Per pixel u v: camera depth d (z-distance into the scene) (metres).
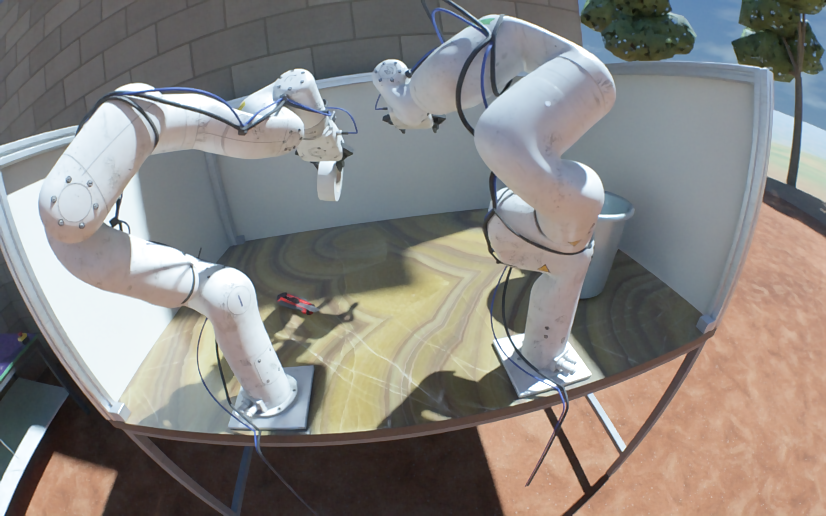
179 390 0.630
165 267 0.355
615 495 0.916
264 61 1.178
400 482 1.208
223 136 0.383
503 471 1.185
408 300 0.907
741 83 0.351
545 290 0.518
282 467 1.292
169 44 1.036
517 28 0.268
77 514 0.732
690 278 0.679
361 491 1.177
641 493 0.871
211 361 0.727
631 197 0.914
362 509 1.094
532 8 1.143
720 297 0.541
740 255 0.461
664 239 0.780
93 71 0.976
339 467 1.297
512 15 1.164
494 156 0.259
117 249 0.290
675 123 0.628
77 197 0.193
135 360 0.691
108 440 1.276
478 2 1.129
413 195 1.482
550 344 0.553
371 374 0.667
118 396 0.582
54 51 0.809
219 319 0.446
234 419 0.550
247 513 1.045
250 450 1.172
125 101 0.213
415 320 0.822
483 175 1.463
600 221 0.644
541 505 0.990
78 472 0.986
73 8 0.720
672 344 0.576
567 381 0.557
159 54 1.051
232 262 1.284
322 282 1.049
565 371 0.552
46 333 0.383
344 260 1.180
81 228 0.204
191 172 1.132
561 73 0.234
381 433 0.545
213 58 1.124
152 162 0.861
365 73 1.169
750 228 0.424
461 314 0.822
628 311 0.719
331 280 1.055
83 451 1.138
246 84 1.216
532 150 0.244
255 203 1.421
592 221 0.312
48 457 0.978
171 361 0.726
